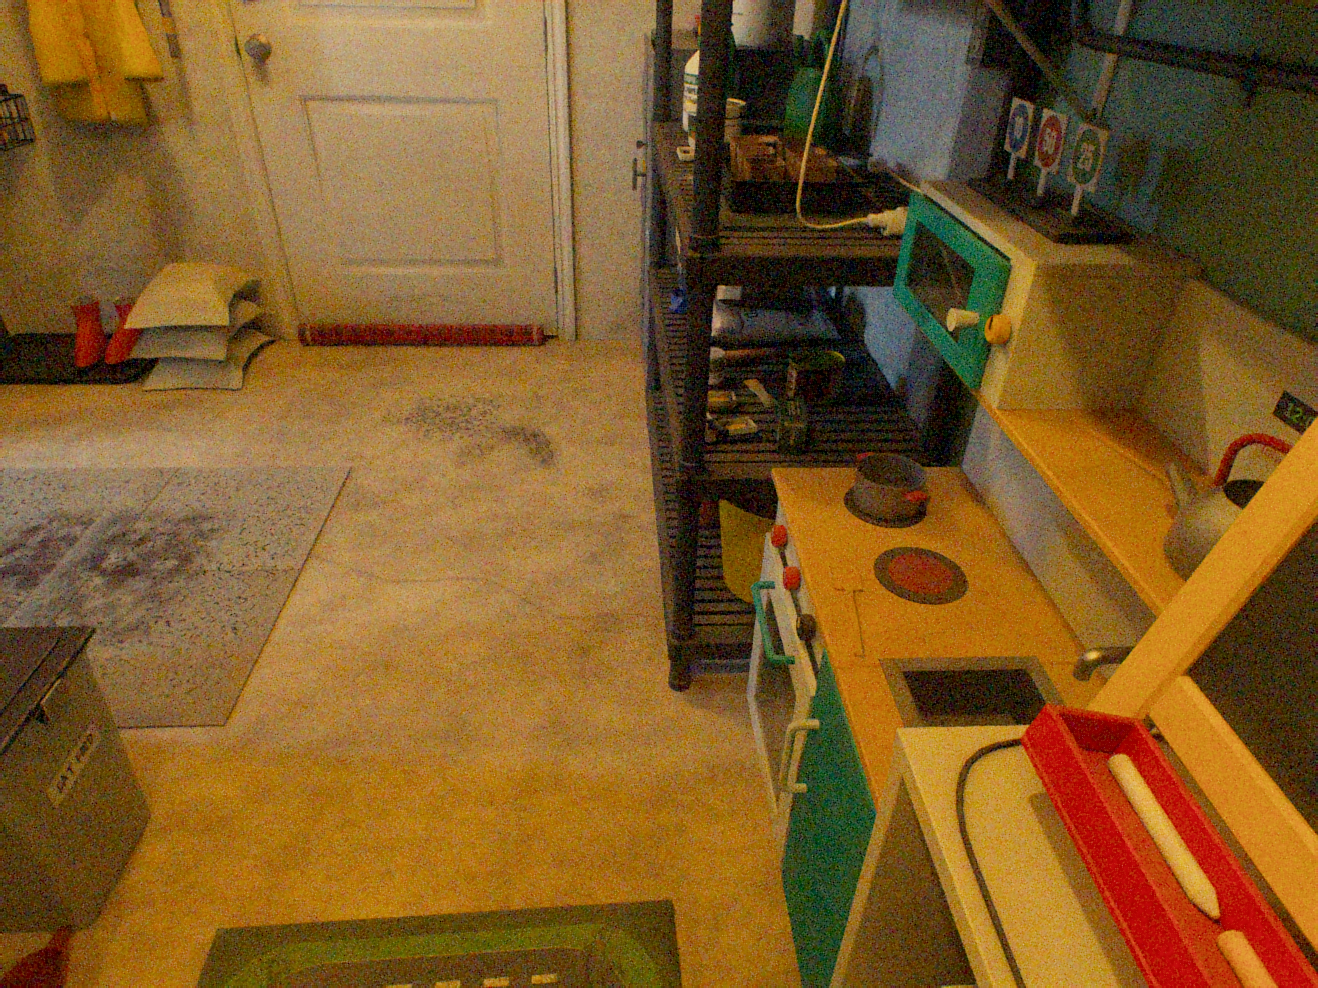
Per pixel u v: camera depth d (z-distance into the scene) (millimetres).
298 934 1192
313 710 1548
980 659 925
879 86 1695
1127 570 630
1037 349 809
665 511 1892
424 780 1423
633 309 2992
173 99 2554
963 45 1295
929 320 985
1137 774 397
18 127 2578
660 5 1879
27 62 2482
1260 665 363
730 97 1847
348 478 2221
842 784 896
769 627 1363
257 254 2825
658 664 1666
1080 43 946
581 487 2208
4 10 2407
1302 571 353
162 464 2261
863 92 1802
